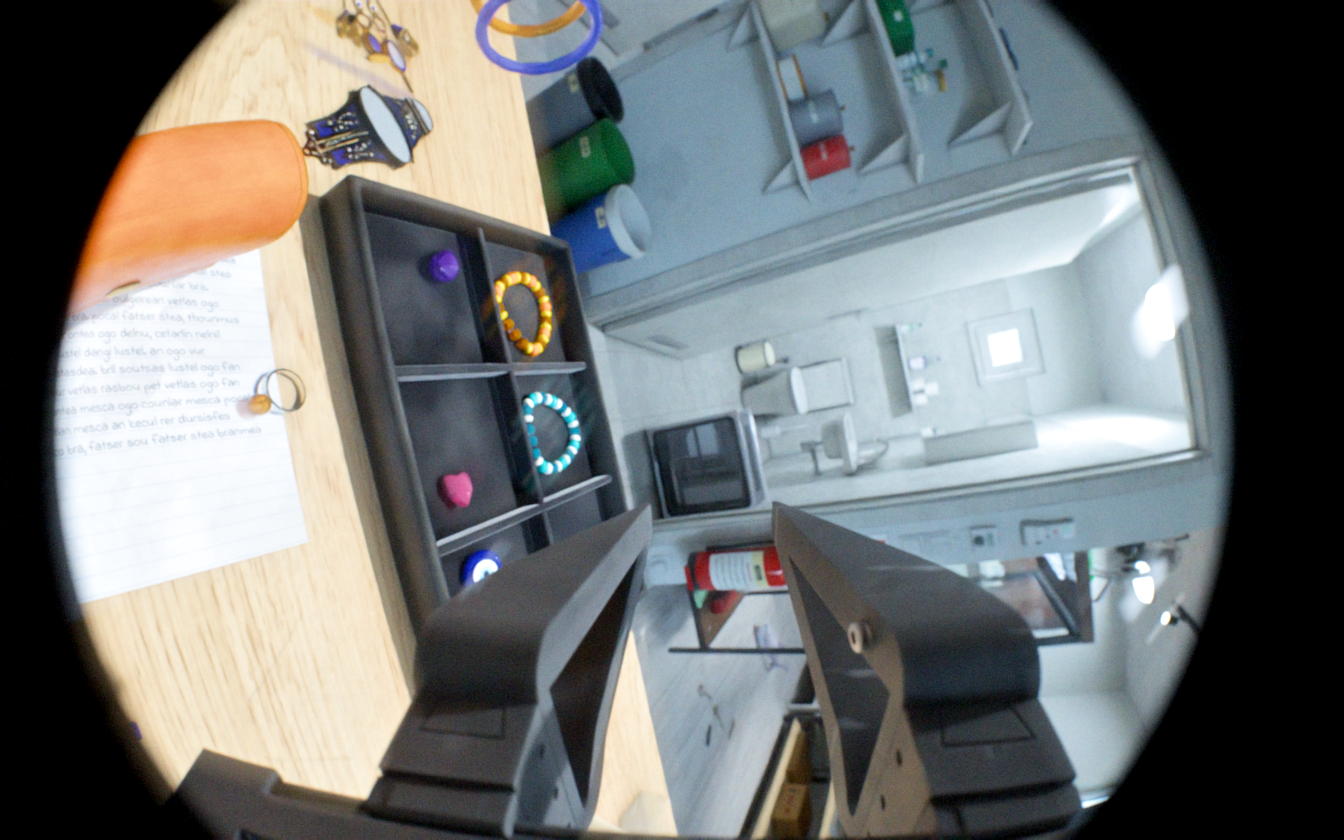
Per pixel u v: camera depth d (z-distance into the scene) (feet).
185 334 0.618
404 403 0.900
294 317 0.768
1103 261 9.619
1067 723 11.093
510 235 1.171
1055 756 0.175
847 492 8.012
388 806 0.187
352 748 0.719
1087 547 4.761
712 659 9.006
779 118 5.719
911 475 8.207
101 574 0.482
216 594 0.604
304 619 0.702
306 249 0.800
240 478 0.658
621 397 7.774
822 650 0.340
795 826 9.058
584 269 6.457
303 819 0.182
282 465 0.715
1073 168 4.460
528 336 1.248
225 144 0.413
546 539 1.105
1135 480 4.473
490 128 1.294
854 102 5.335
